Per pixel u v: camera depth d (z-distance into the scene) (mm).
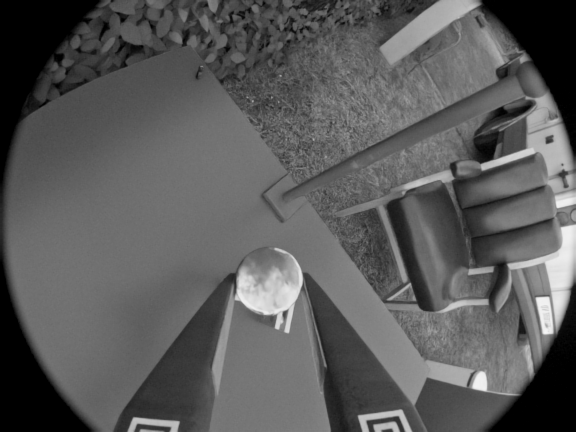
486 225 1207
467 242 2316
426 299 1080
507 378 2508
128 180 309
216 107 394
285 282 182
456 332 1961
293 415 365
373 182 1701
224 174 381
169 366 107
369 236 1582
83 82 528
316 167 1451
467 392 844
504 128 2396
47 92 441
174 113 356
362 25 2046
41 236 247
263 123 1309
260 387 348
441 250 1101
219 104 397
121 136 312
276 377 364
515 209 1118
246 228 383
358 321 468
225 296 163
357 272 489
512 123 2353
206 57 801
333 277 455
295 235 428
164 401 89
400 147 236
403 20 2551
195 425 83
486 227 1210
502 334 2526
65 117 278
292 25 1133
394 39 1978
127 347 275
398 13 2075
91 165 288
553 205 1042
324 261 451
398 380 499
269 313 173
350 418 87
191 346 120
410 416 86
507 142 2118
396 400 93
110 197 295
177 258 325
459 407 817
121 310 279
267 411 346
